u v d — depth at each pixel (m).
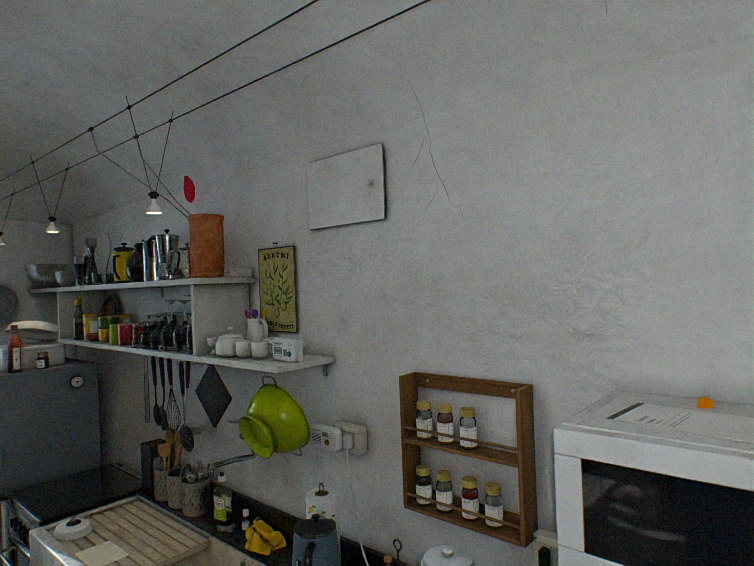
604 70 1.120
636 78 1.079
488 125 1.307
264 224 1.937
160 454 2.242
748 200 0.957
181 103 1.955
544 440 1.229
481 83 1.312
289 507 1.877
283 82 1.678
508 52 1.246
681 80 1.025
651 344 1.070
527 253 1.246
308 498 1.576
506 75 1.267
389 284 1.536
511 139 1.267
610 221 1.119
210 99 1.877
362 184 1.585
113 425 2.908
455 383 1.379
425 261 1.447
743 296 0.964
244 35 1.546
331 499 1.571
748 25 0.948
